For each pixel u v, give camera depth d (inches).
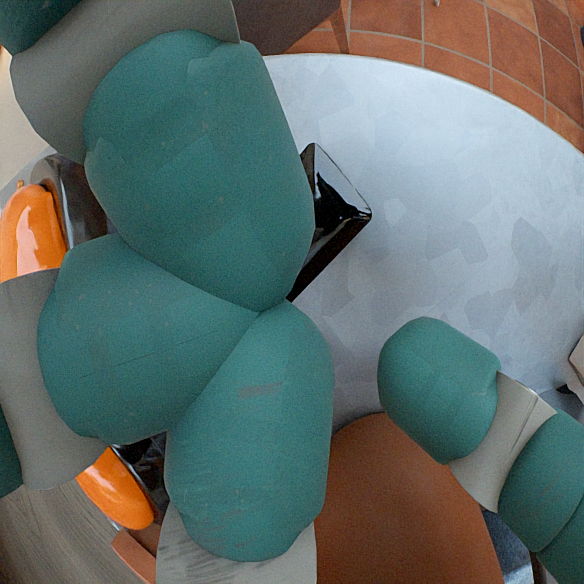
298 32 18.18
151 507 4.88
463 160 2.75
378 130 3.10
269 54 19.59
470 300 3.32
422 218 3.27
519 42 14.44
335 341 4.41
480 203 2.84
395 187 3.29
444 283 3.42
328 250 3.52
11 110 20.05
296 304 4.45
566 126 15.21
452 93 2.47
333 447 4.37
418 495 2.41
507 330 3.15
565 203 2.05
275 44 18.52
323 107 3.25
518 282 2.87
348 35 25.87
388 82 2.79
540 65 13.94
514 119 2.14
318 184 3.24
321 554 2.11
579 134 13.90
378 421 4.17
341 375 4.58
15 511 6.58
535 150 2.11
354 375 4.49
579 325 2.35
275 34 17.11
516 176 2.43
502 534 2.79
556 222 2.25
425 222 3.27
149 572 4.76
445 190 3.01
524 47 14.31
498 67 18.55
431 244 3.33
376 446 3.57
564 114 14.67
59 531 8.33
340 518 2.54
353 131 3.23
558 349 2.70
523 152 2.24
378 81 2.84
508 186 2.54
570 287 2.34
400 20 22.15
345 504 2.73
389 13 22.25
